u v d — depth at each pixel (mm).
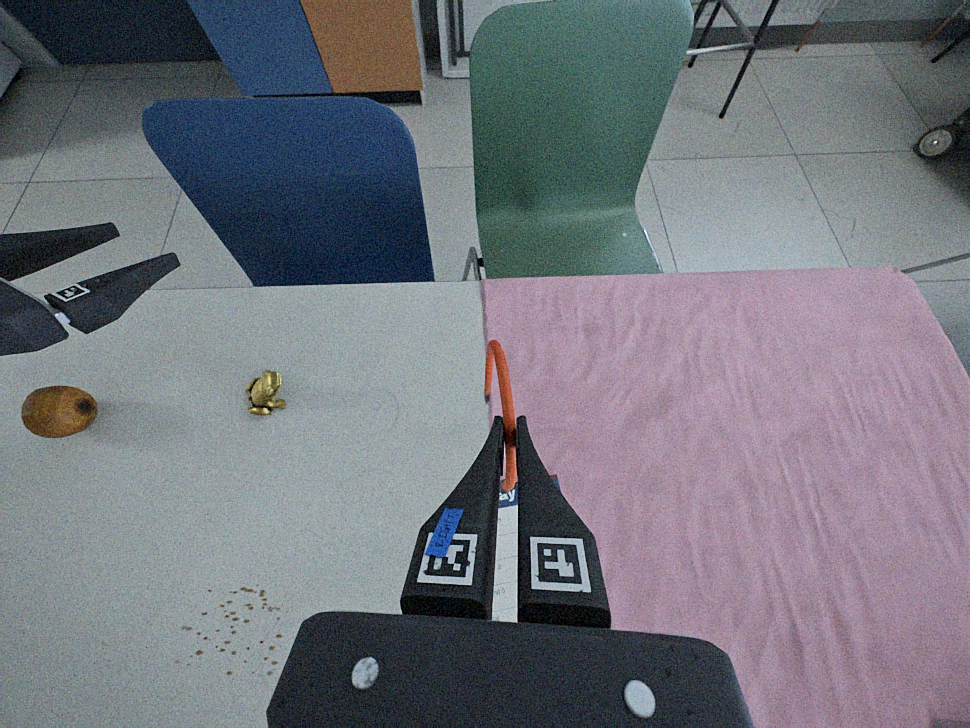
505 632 84
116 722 312
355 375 423
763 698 316
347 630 87
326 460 389
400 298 460
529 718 70
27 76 1753
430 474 384
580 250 847
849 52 1803
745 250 1380
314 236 673
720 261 1362
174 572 352
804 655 326
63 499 376
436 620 88
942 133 1474
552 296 458
